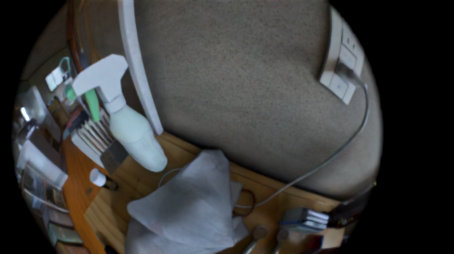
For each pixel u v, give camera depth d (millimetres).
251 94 143
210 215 148
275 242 103
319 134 101
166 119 321
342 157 70
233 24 82
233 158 281
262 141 189
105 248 75
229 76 142
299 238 81
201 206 160
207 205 164
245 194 201
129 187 212
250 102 153
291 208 151
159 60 178
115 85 111
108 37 172
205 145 308
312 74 67
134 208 145
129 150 184
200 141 307
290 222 103
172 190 195
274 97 124
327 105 70
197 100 208
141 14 102
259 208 173
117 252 84
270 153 196
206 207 160
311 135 114
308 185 175
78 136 467
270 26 61
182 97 223
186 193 186
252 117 169
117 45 187
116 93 118
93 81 78
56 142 930
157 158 210
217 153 274
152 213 144
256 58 103
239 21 76
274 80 108
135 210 142
